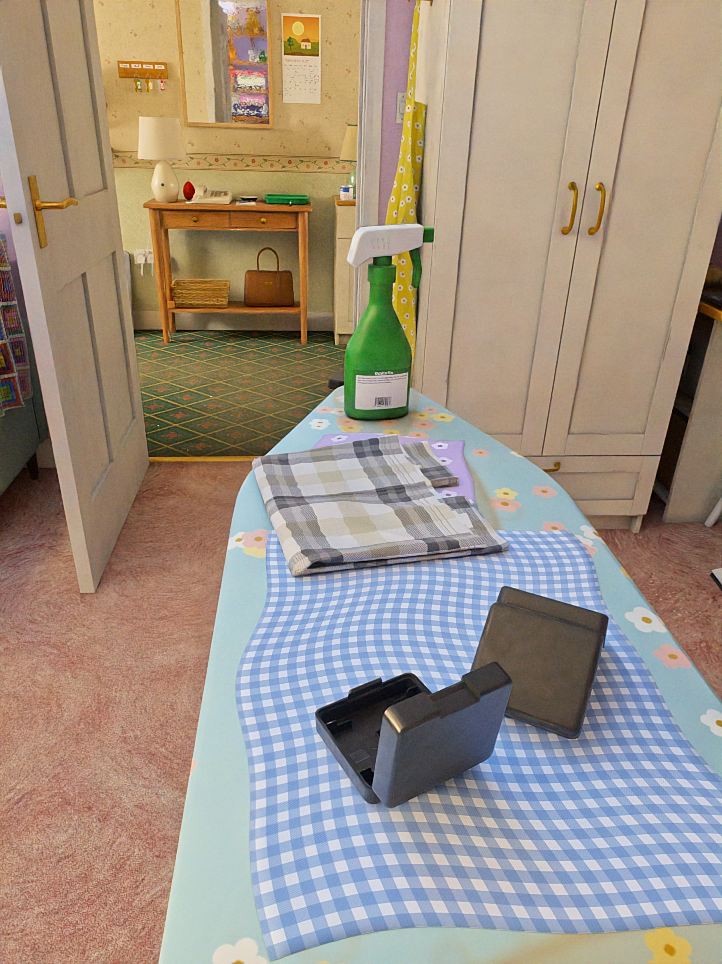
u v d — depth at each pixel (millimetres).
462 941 313
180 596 1976
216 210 3878
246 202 3928
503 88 1705
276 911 322
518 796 381
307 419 856
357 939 312
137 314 4389
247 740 410
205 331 4437
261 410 3259
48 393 1691
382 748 337
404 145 1973
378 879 337
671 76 1723
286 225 3942
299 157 4060
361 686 422
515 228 1859
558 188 1816
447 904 327
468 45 1650
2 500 2433
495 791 384
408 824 364
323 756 401
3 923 1166
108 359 2187
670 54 1700
